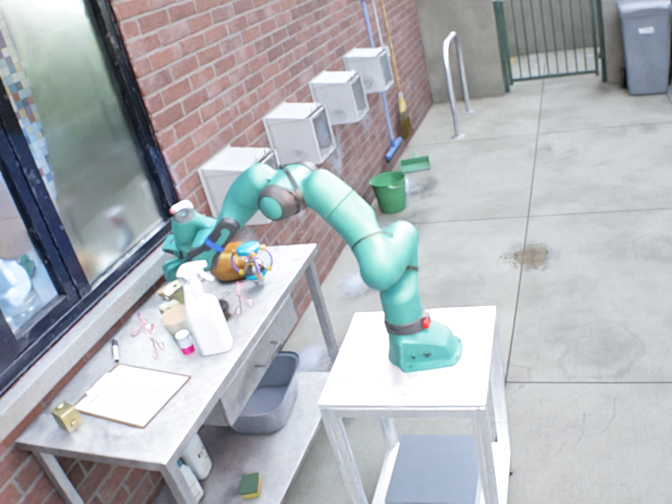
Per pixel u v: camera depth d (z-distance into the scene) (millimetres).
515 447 2388
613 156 4584
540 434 2413
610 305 3022
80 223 2118
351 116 3867
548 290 3265
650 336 2748
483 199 4431
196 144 2690
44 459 1751
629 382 2534
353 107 3832
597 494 2097
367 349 1918
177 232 1951
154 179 2494
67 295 2010
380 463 2485
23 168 1846
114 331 2176
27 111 1904
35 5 1926
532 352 2861
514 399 2622
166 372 1851
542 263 3509
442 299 3430
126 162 2350
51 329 1930
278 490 2152
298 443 2342
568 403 2521
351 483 1888
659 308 2904
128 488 2189
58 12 2023
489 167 4926
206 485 2247
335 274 3960
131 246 2364
